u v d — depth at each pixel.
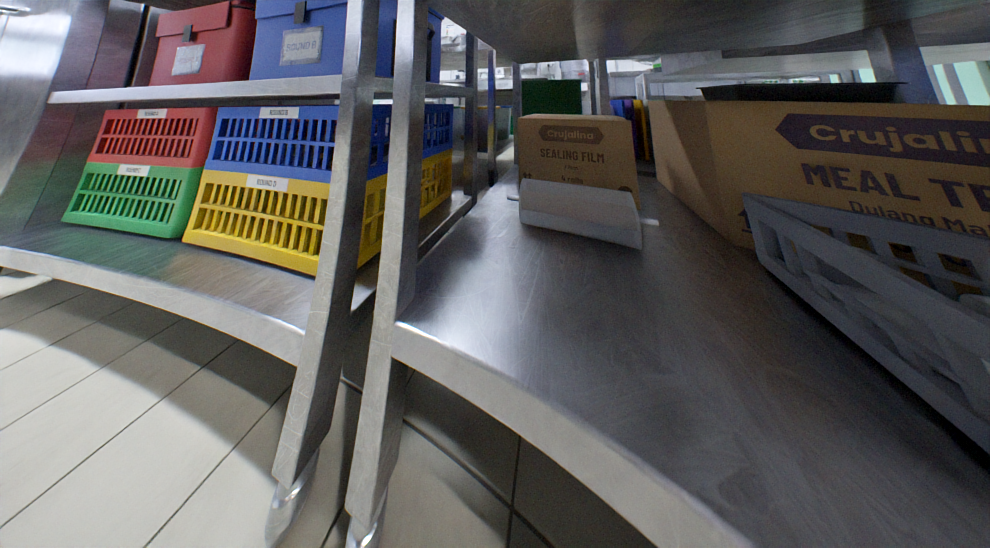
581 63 2.830
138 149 0.732
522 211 0.527
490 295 0.337
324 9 0.567
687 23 0.505
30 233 0.744
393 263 0.316
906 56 0.682
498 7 0.406
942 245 0.379
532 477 0.337
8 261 0.667
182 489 0.366
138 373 0.499
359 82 0.380
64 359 0.556
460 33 4.200
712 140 0.502
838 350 0.315
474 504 0.322
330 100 1.531
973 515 0.230
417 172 0.351
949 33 0.786
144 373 0.497
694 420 0.236
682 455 0.218
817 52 0.851
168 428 0.420
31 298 0.736
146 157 0.696
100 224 0.706
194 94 0.551
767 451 0.229
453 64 1.814
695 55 1.119
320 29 0.563
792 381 0.276
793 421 0.249
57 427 0.457
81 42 0.814
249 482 0.357
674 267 0.404
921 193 0.427
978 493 0.241
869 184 0.439
